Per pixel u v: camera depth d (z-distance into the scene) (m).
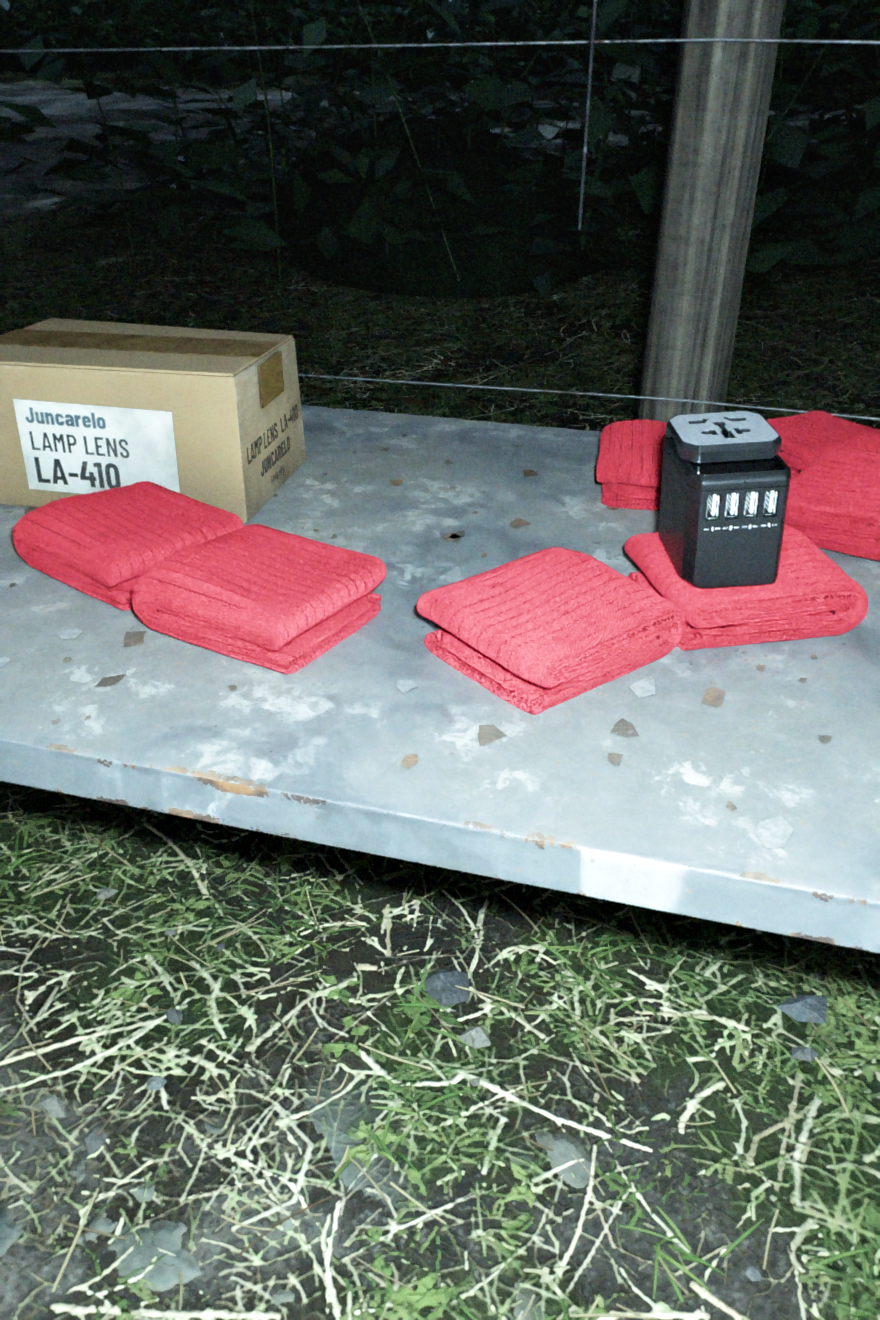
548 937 0.741
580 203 0.851
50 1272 0.528
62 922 0.749
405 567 0.621
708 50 0.853
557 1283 0.526
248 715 0.473
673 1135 0.601
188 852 0.819
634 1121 0.609
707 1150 0.593
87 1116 0.608
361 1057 0.647
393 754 0.446
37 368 0.652
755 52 0.847
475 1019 0.675
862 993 0.698
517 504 0.717
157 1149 0.590
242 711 0.476
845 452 0.683
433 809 0.412
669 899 0.393
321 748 0.449
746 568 0.517
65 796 0.882
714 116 0.871
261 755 0.444
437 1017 0.672
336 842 0.427
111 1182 0.572
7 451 0.684
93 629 0.546
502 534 0.669
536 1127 0.605
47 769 0.454
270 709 0.477
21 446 0.681
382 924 0.751
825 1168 0.584
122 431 0.662
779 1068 0.643
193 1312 0.512
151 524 0.593
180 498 0.628
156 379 0.641
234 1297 0.518
